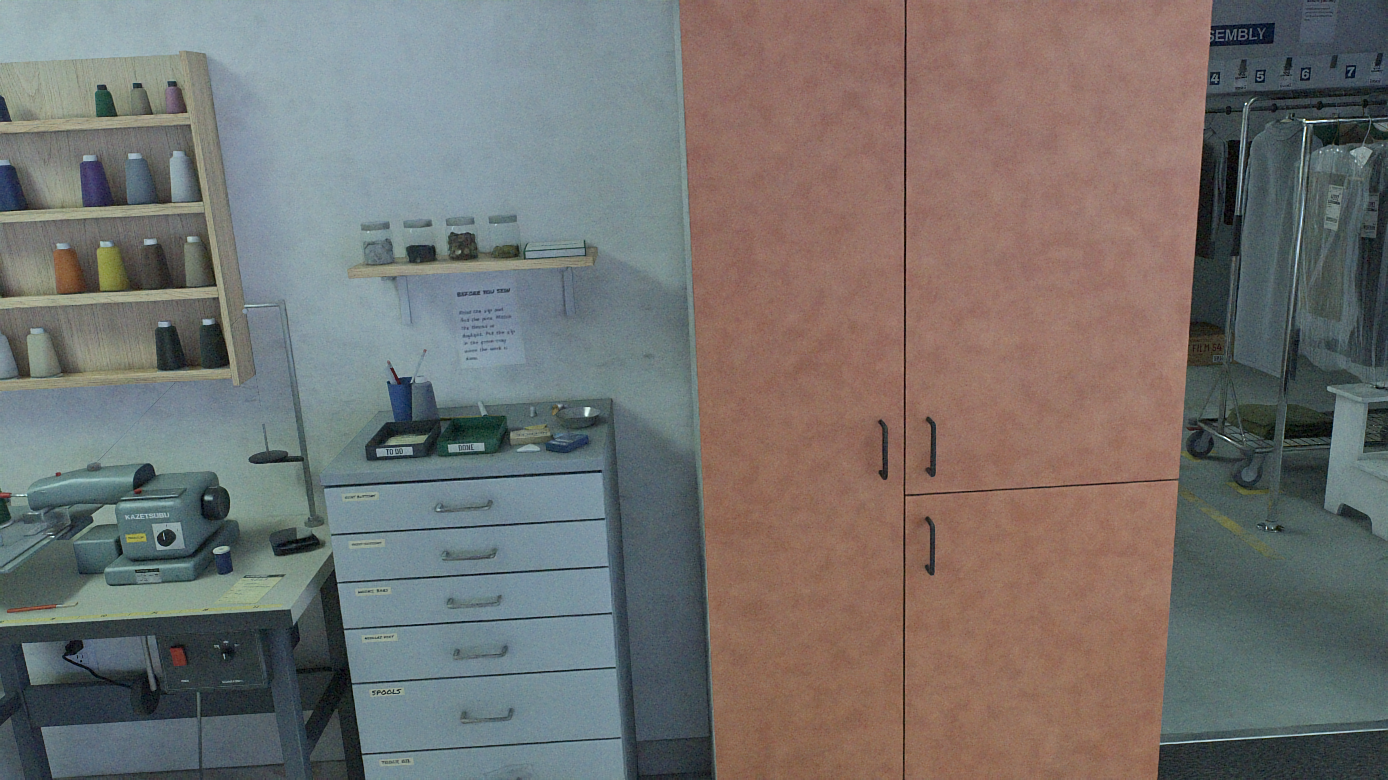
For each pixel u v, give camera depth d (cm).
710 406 195.8
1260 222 448.9
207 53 222.9
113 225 229.9
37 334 229.5
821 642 208.8
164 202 229.1
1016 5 180.1
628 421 246.5
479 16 223.1
